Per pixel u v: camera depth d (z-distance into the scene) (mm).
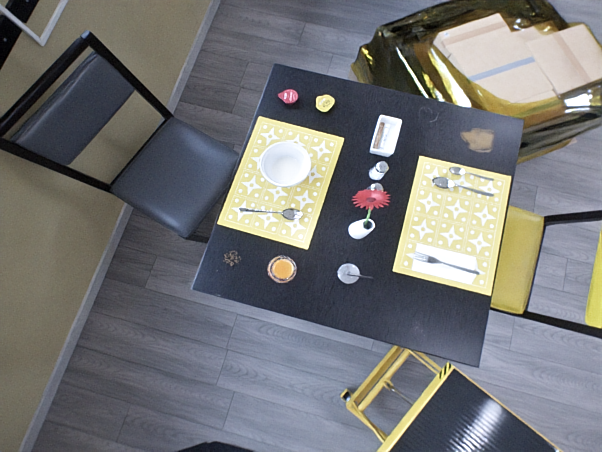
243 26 1859
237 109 1754
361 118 929
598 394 1455
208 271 845
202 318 1536
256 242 859
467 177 885
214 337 1518
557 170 1669
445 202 872
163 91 1624
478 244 848
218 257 852
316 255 851
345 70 1797
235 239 861
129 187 1192
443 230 856
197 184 1190
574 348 1495
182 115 1750
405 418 897
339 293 831
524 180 1660
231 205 875
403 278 837
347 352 1500
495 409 876
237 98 1767
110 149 1367
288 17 1869
